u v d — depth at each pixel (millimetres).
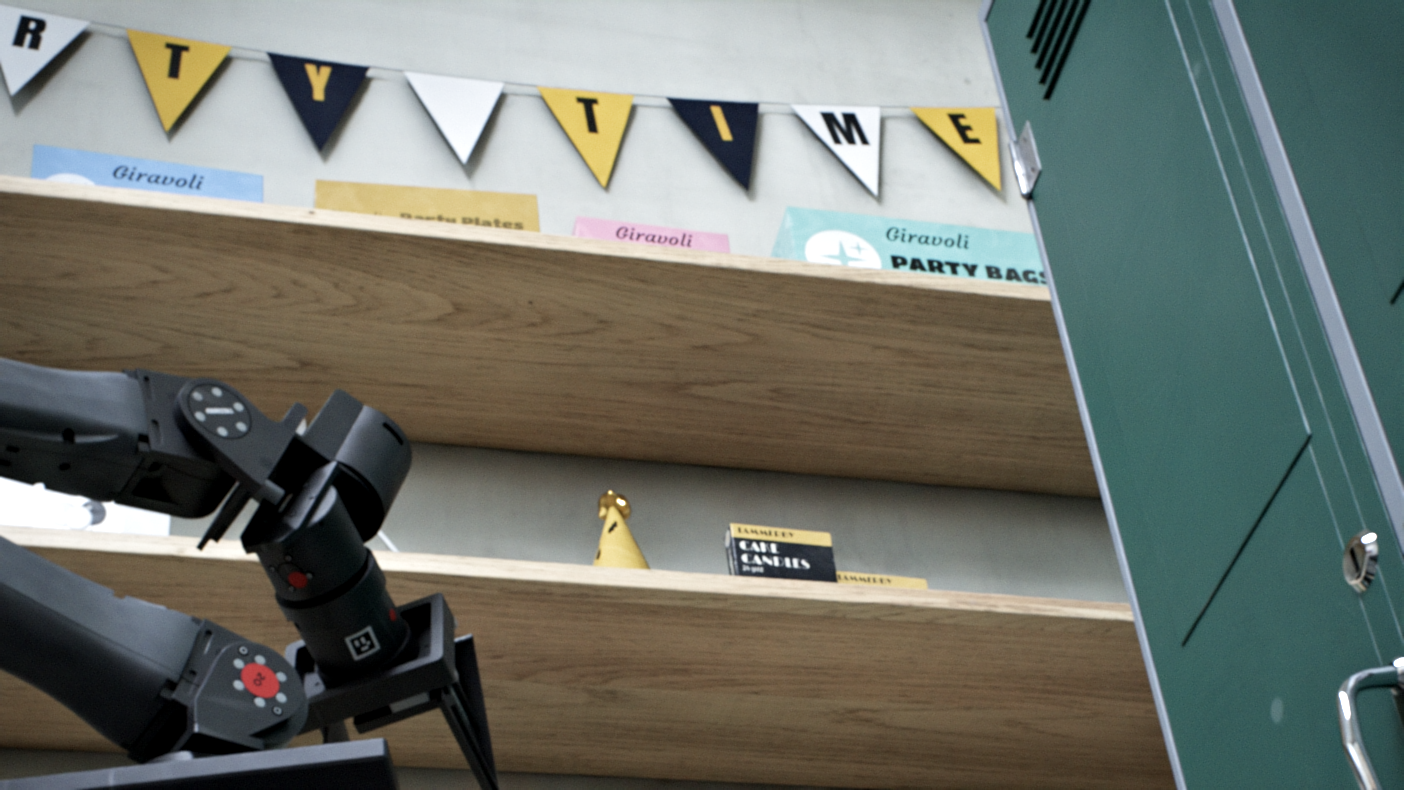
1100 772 2199
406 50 2620
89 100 2456
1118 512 1655
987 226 2685
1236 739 1467
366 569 1358
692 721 2063
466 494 2270
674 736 2078
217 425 1307
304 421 2096
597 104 2627
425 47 2631
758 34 2786
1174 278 1579
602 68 2683
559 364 2226
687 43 2745
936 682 2056
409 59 2613
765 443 2346
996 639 2016
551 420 2286
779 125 2699
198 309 2121
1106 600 2392
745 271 2157
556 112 2603
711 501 2341
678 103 2659
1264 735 1432
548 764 2091
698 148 2643
